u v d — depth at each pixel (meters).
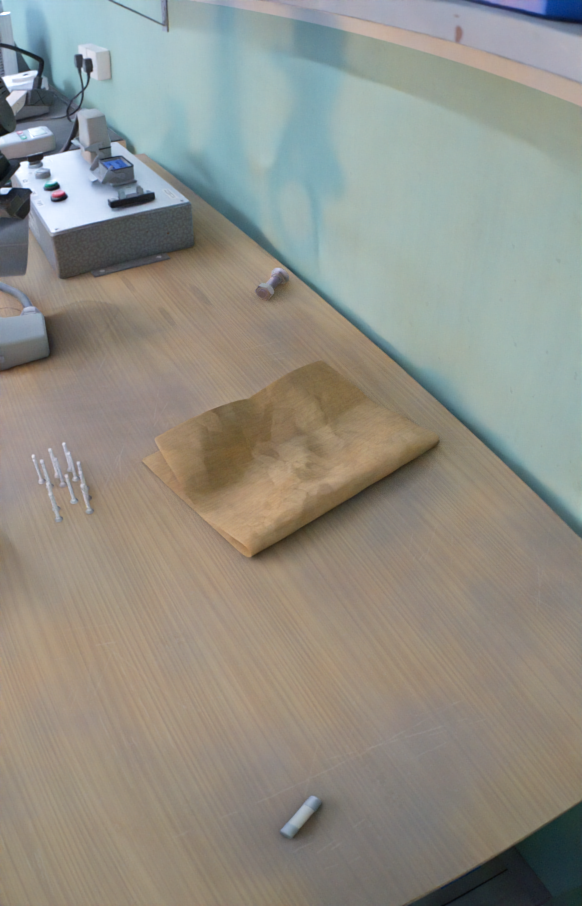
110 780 0.497
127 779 0.498
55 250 1.016
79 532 0.684
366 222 0.865
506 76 0.553
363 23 0.692
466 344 0.777
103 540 0.677
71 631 0.600
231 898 0.426
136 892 0.428
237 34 0.955
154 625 0.606
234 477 0.731
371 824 0.470
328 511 0.703
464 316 0.761
